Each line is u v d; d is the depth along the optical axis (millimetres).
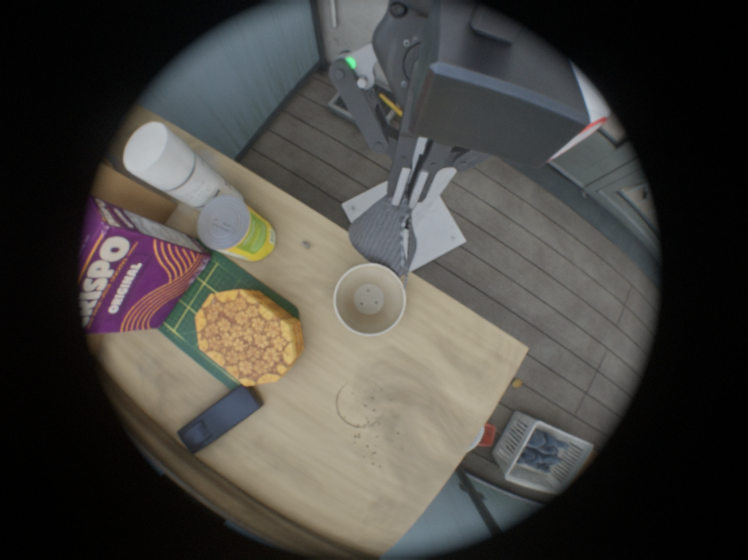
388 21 103
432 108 58
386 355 409
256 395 389
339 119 1375
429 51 52
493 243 1320
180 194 300
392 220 246
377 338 412
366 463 389
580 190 1369
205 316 343
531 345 1267
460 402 403
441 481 388
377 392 402
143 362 396
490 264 1307
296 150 1348
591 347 1273
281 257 422
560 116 51
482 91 51
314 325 411
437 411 401
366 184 1337
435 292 422
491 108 54
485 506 853
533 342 1269
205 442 364
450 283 1291
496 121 58
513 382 1239
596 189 1299
